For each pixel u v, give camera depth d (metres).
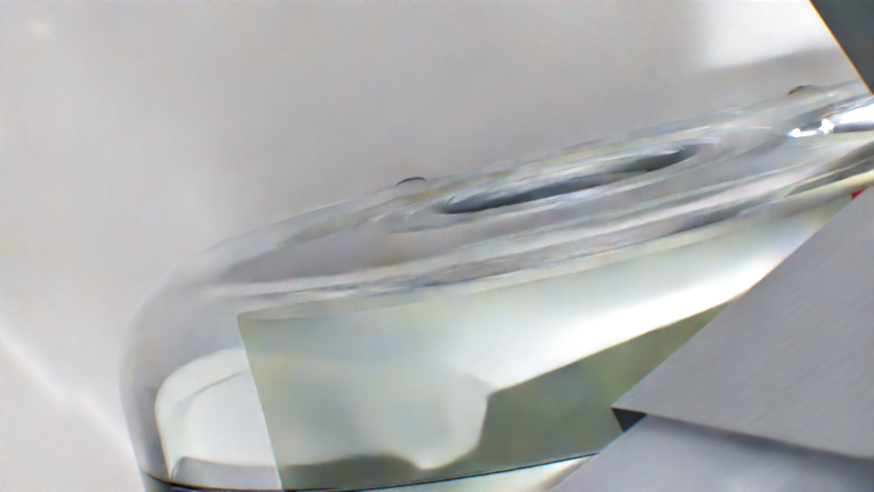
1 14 0.181
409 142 0.183
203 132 0.183
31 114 0.182
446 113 0.183
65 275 0.184
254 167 0.183
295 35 0.182
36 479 0.187
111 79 0.182
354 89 0.182
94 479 0.187
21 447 0.186
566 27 0.182
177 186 0.183
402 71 0.182
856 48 0.134
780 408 0.052
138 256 0.184
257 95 0.182
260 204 0.184
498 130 0.183
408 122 0.183
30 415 0.186
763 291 0.067
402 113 0.183
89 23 0.181
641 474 0.059
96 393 0.186
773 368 0.056
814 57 0.182
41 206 0.183
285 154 0.183
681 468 0.057
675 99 0.183
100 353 0.185
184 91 0.182
